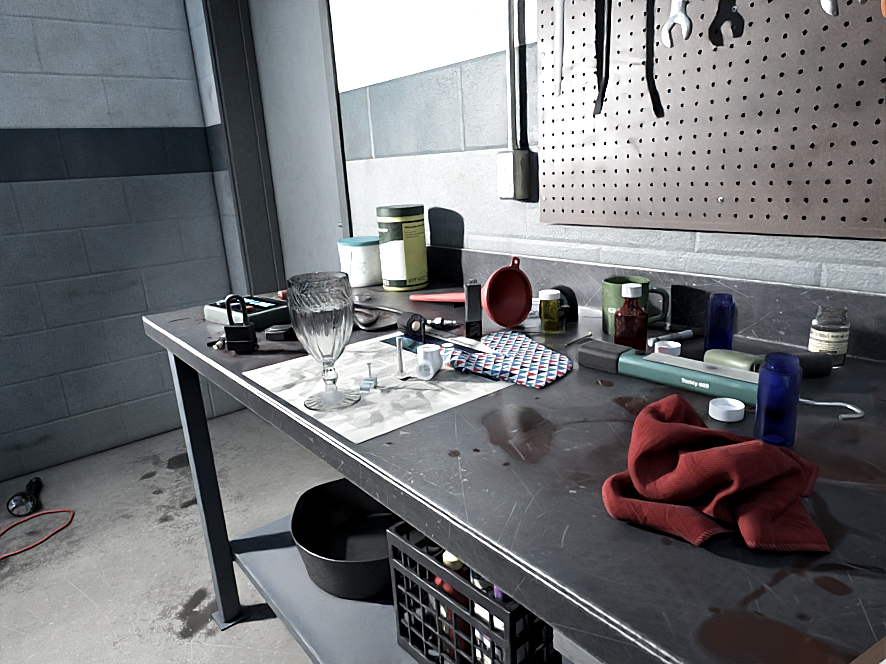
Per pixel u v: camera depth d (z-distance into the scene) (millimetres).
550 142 1213
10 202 2385
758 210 929
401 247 1504
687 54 961
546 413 757
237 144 2600
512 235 1389
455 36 1391
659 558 476
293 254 2712
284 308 1280
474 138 1416
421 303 1400
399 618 1231
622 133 1082
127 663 1539
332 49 1798
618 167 1104
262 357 1061
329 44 1793
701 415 724
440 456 663
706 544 489
